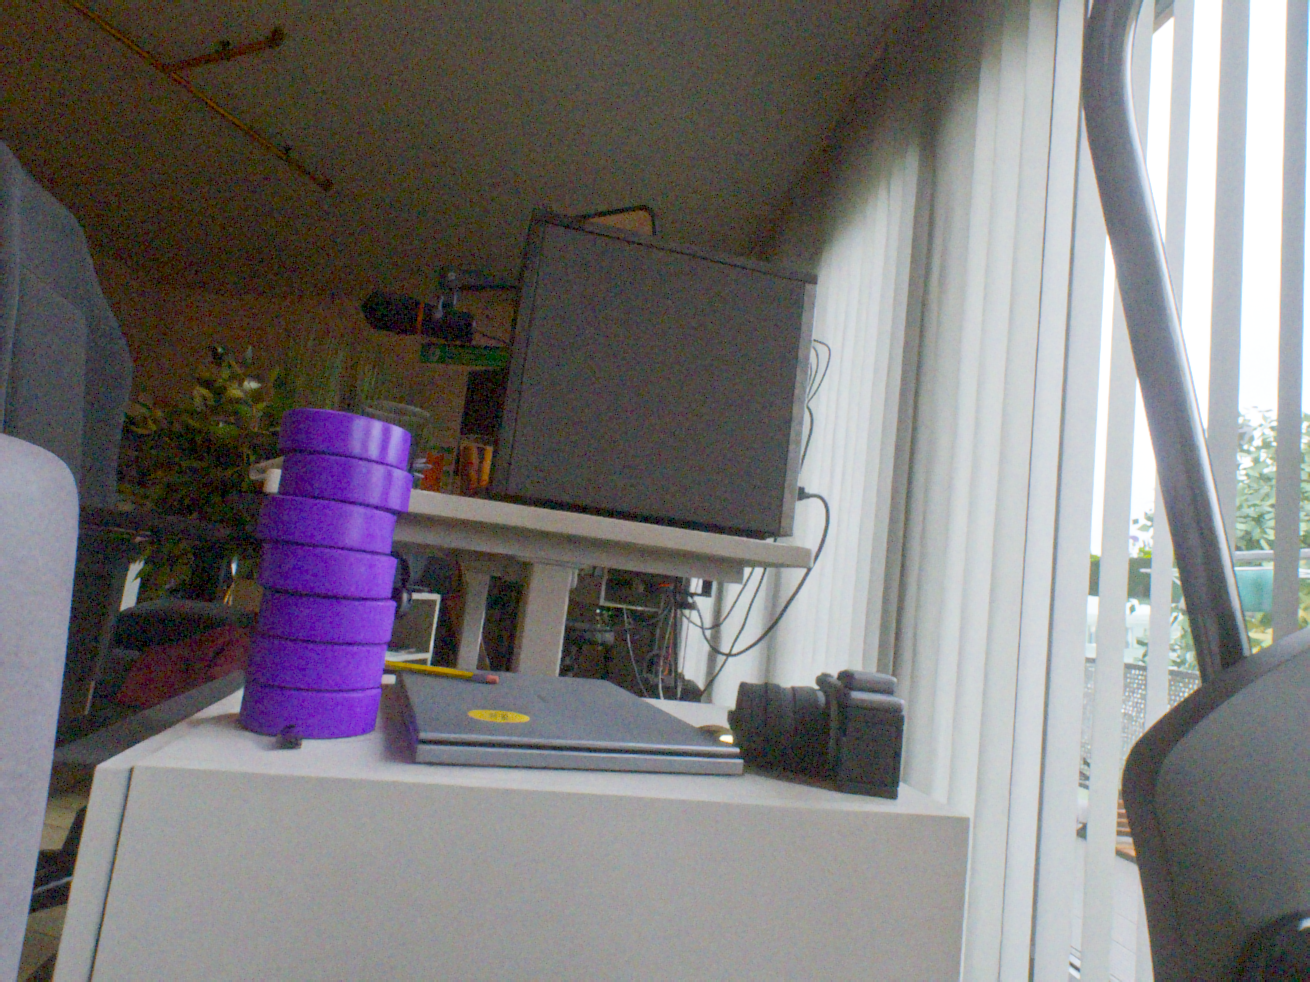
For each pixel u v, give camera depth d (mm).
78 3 2487
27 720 260
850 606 1977
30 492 258
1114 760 1054
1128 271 361
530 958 425
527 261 926
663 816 449
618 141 2965
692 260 980
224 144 3352
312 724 482
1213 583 340
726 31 2323
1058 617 1124
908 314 1791
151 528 1034
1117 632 1071
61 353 1338
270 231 4223
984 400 1431
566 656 3992
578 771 487
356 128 3099
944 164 1764
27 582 257
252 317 5313
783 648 2350
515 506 871
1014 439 1347
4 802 253
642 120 2814
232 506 825
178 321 5436
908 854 482
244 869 397
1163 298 353
